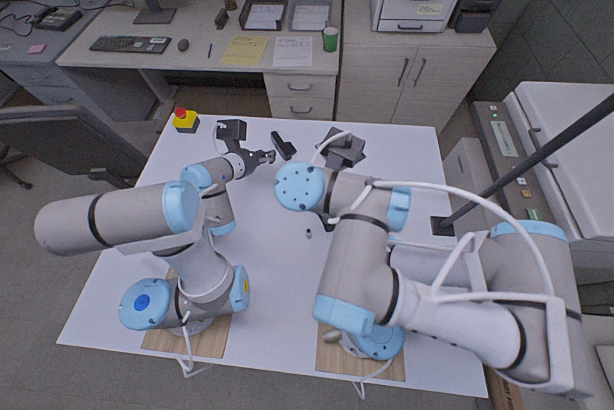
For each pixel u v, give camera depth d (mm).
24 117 851
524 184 740
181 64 1313
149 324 415
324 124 912
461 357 557
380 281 234
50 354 1317
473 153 1077
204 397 1211
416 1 1181
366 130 892
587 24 1173
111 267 677
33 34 1499
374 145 858
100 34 1478
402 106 1616
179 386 1235
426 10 1211
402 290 233
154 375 1260
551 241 272
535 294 249
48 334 1363
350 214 271
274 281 648
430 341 574
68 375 1270
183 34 1454
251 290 639
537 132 772
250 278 653
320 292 241
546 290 238
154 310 423
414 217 724
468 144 1102
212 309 437
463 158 1100
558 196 686
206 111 2177
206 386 1232
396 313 227
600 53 1108
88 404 1210
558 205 683
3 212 1742
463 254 333
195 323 545
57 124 857
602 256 722
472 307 246
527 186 740
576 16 1229
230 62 1309
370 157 833
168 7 1614
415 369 549
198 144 882
